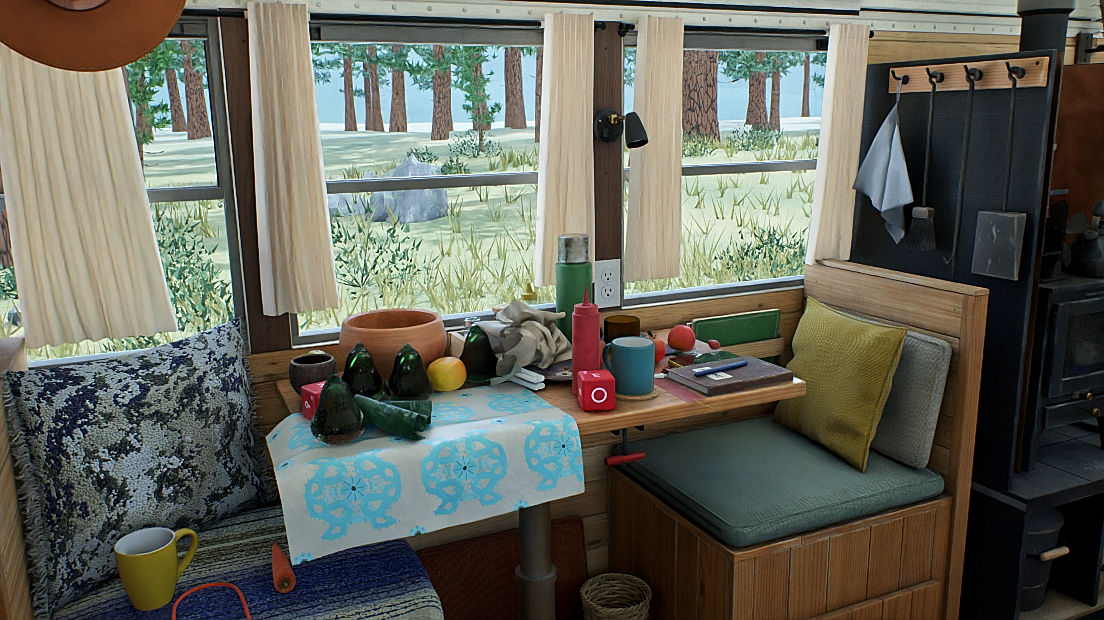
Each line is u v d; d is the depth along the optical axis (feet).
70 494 4.570
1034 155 6.108
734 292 7.490
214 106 5.579
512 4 6.107
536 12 6.203
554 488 4.912
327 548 4.400
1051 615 6.997
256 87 5.336
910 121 7.060
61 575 4.576
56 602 4.589
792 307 7.707
